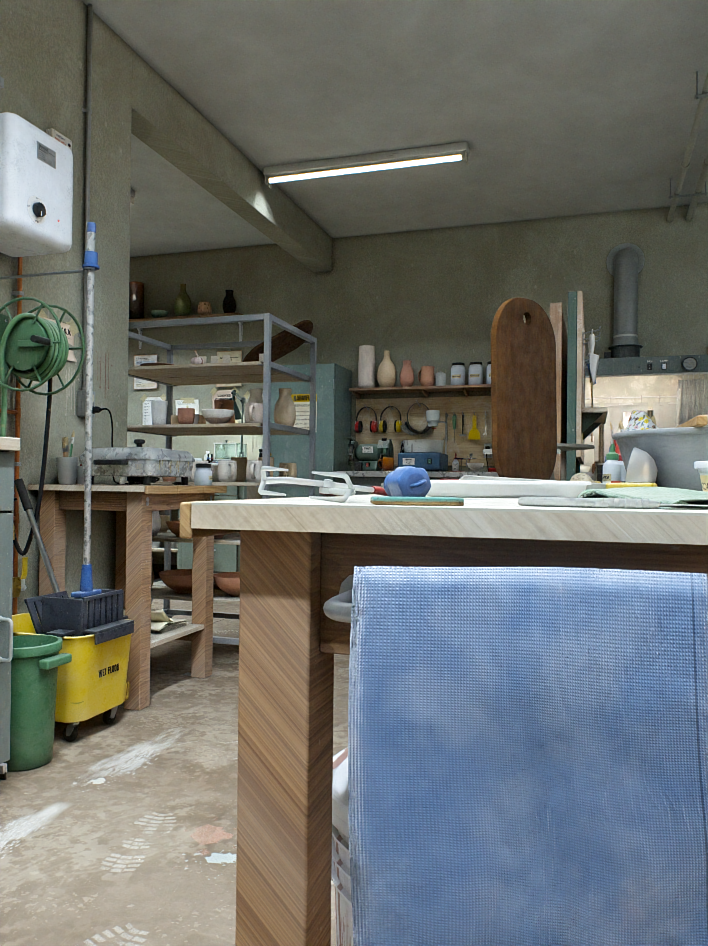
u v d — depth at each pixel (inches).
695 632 17.61
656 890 17.25
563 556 22.36
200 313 235.64
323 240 221.37
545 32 123.69
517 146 165.49
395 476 26.61
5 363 101.86
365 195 194.66
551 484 35.88
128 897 56.22
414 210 204.97
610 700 17.82
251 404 127.71
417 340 220.64
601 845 17.68
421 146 166.01
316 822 24.62
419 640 19.49
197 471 120.01
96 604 91.60
